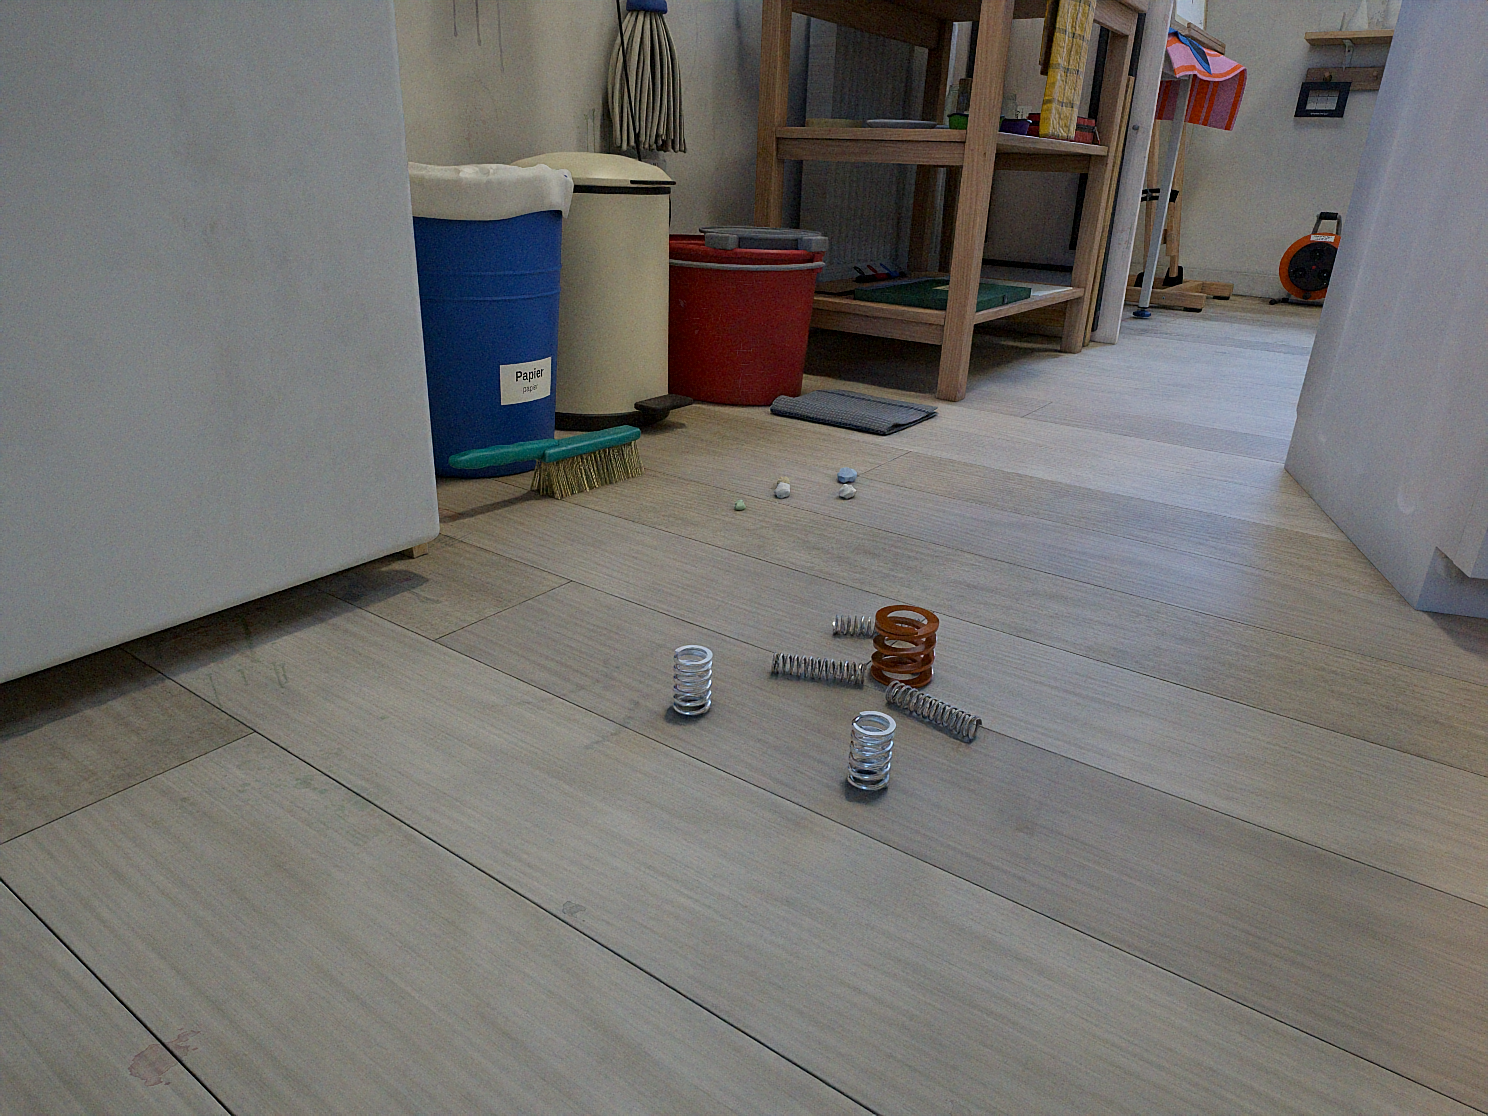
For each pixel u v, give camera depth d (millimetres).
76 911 510
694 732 694
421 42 1364
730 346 1604
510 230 1110
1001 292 1884
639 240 1381
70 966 476
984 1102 426
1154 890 558
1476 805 648
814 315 1864
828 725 710
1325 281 3279
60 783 611
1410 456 1007
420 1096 418
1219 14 3435
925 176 2353
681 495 1189
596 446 1190
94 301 626
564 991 474
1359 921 541
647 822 597
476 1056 438
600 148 1691
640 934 510
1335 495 1195
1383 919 543
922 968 496
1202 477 1350
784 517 1128
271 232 708
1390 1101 434
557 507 1130
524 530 1057
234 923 507
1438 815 636
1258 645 861
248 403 726
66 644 663
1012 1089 432
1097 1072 442
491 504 1131
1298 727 733
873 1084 432
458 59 1419
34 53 569
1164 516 1186
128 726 673
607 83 1667
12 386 601
